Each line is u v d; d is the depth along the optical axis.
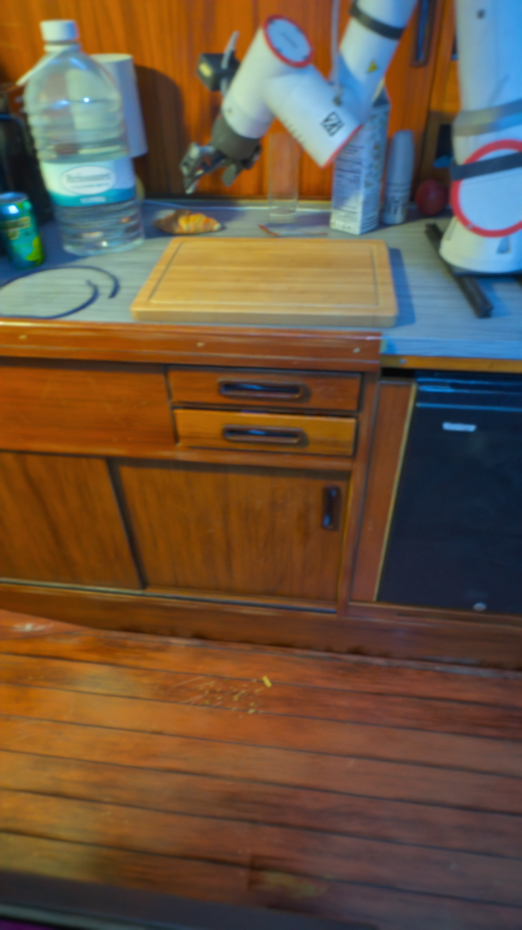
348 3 1.020
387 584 1.176
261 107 0.813
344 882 1.047
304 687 1.333
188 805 1.149
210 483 1.087
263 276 0.904
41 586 1.362
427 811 1.130
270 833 1.108
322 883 1.045
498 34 0.617
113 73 1.026
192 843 1.099
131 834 1.113
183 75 1.126
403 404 0.878
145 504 1.152
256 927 0.664
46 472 1.102
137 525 1.200
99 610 1.400
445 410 0.867
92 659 1.402
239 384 0.897
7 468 1.108
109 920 0.674
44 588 1.360
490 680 1.334
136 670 1.376
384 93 0.968
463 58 0.657
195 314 0.824
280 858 1.076
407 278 0.936
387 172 1.076
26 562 1.320
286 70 0.756
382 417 0.900
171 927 0.668
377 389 0.864
